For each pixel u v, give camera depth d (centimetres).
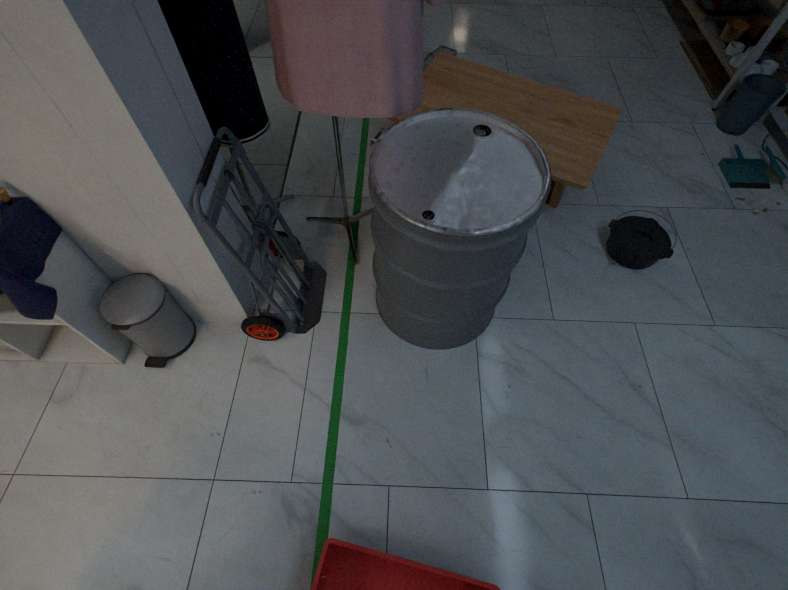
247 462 177.4
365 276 227.1
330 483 173.6
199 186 139.4
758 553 163.5
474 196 142.9
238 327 210.1
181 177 139.7
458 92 258.4
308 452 179.8
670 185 265.8
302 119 294.9
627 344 208.3
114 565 158.4
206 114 167.6
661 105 308.0
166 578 156.5
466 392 194.4
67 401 189.9
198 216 139.1
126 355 200.6
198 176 151.4
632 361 203.6
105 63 103.1
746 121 281.2
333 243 238.5
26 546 161.4
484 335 209.7
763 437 186.1
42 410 187.8
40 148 128.4
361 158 275.2
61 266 160.5
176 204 141.0
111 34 105.0
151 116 122.2
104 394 191.8
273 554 160.6
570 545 163.6
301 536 163.8
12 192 144.7
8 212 141.1
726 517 169.6
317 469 176.3
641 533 166.1
